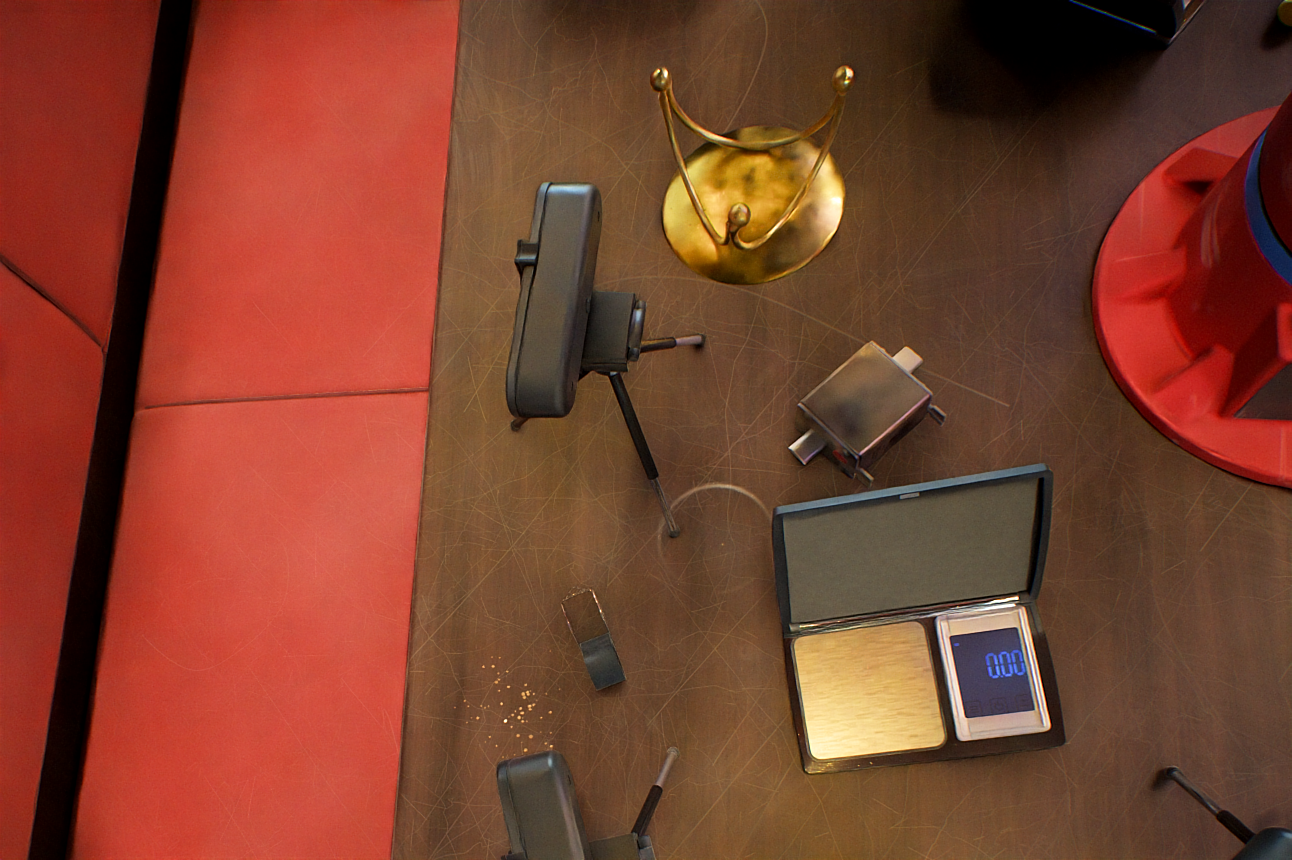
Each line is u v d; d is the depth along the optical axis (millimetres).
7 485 773
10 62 775
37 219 806
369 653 871
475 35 643
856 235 554
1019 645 478
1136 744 465
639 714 522
